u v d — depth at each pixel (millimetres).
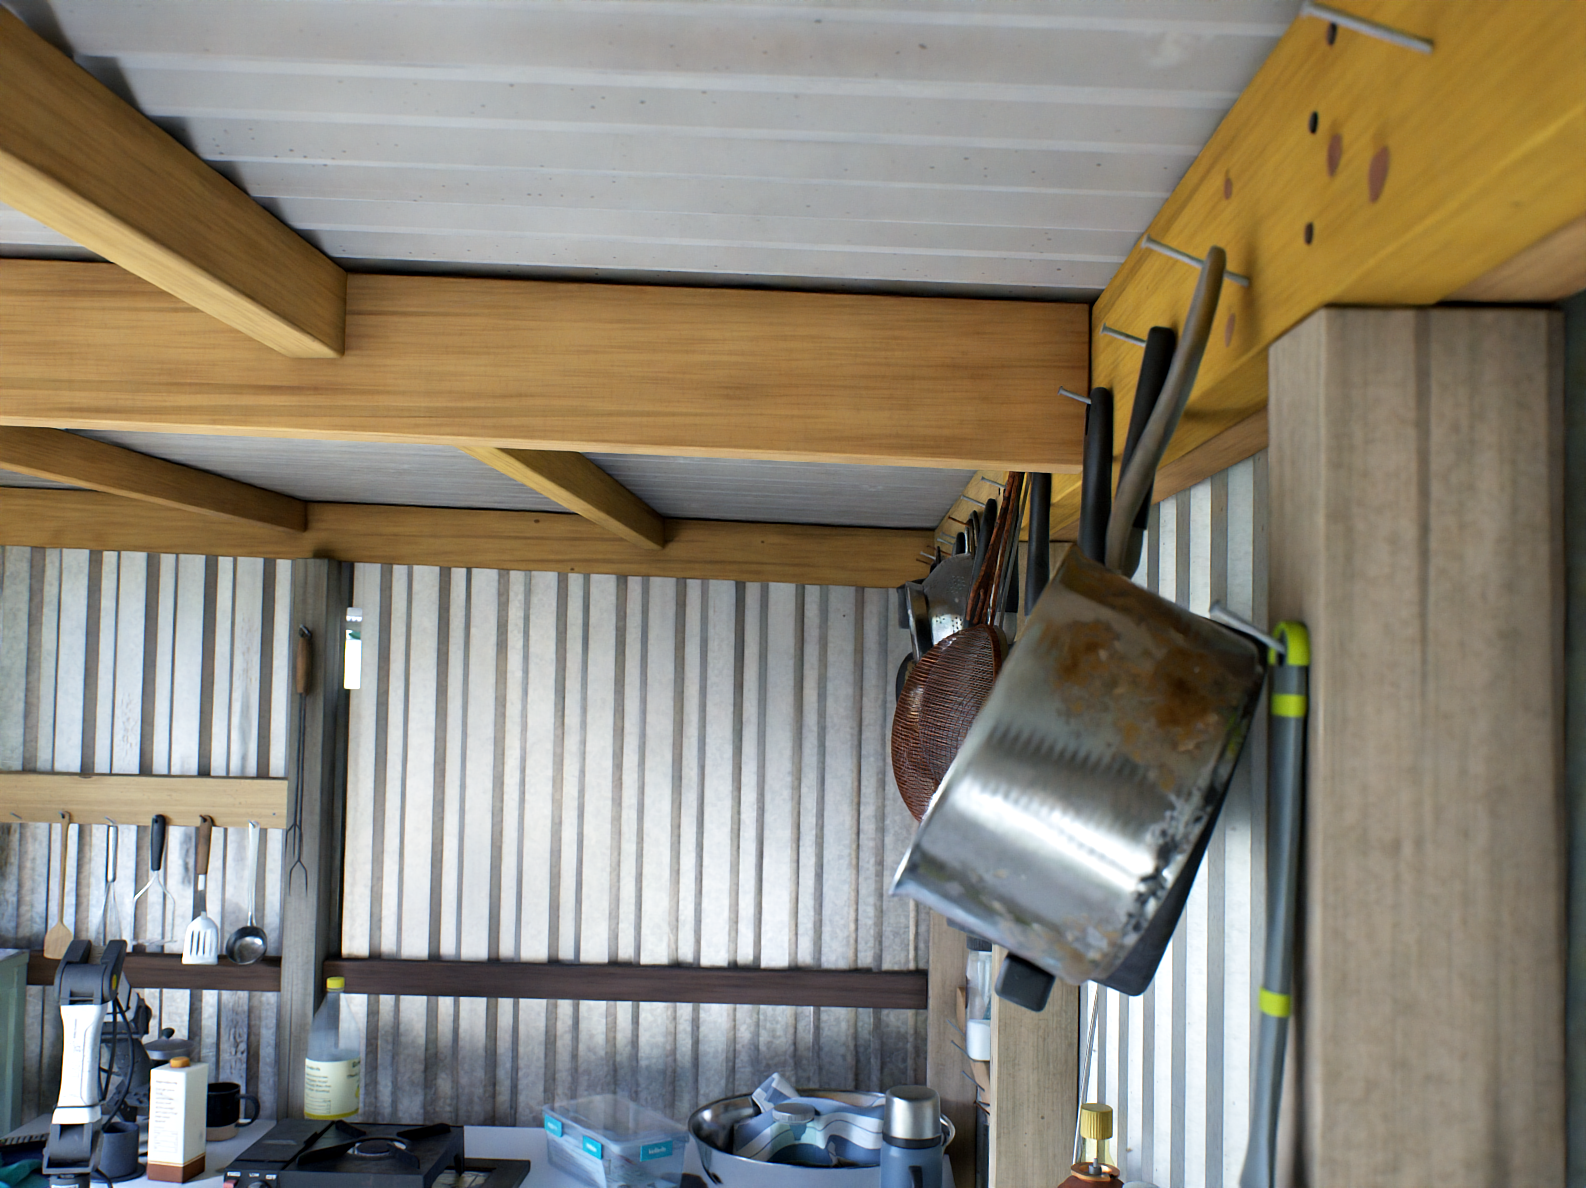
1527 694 599
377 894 3319
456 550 3326
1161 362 871
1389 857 598
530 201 995
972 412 1183
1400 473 605
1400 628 602
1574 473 633
